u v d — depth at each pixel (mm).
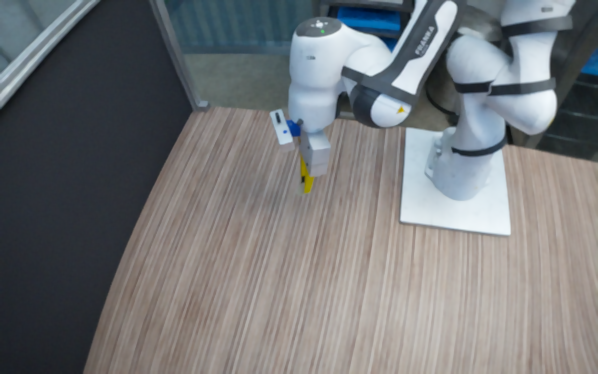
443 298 685
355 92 474
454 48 581
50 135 535
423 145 907
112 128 726
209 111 1084
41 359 510
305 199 866
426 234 777
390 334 657
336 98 562
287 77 2297
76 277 636
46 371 521
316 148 592
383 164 903
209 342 680
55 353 546
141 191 878
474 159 686
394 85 443
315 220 830
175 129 1008
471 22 1530
